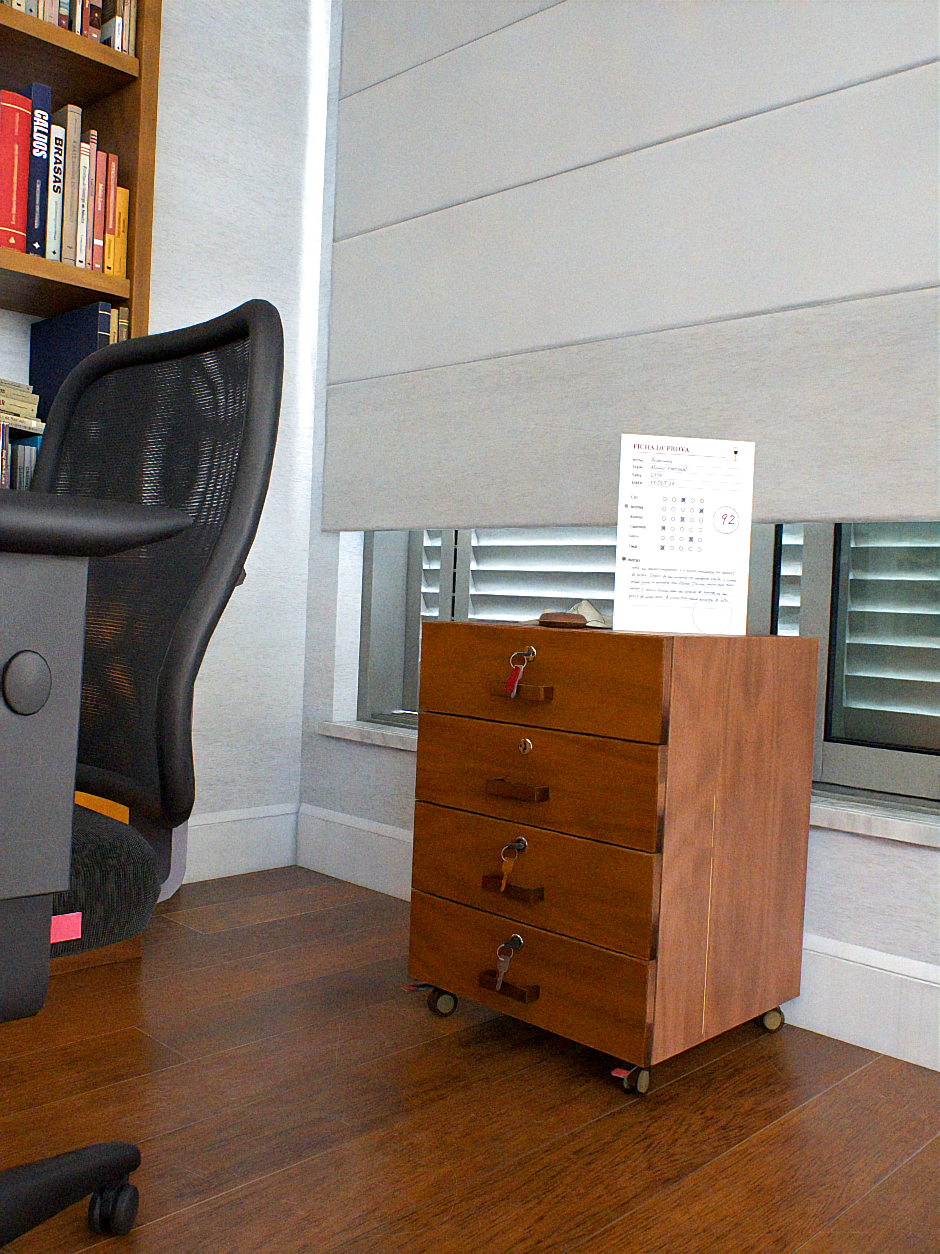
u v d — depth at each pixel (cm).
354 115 262.7
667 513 169.2
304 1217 120.4
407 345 248.8
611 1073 161.4
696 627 170.3
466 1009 184.4
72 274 199.7
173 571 101.7
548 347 219.9
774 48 185.7
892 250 171.3
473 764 171.2
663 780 148.3
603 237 210.6
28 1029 167.8
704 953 157.8
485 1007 185.7
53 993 183.1
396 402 251.1
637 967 149.4
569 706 158.1
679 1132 143.8
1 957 69.2
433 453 242.6
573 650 157.7
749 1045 173.8
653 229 202.6
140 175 206.9
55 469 118.7
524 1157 135.7
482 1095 152.4
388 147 254.0
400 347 250.4
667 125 200.6
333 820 267.6
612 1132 143.1
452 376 238.7
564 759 158.6
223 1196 123.9
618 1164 134.9
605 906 153.2
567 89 217.1
